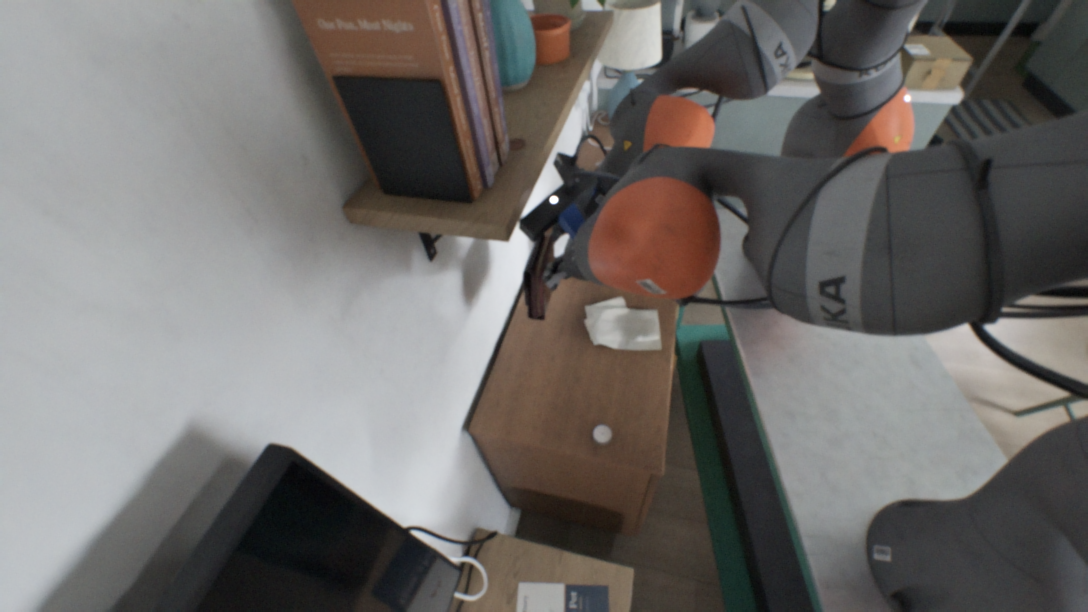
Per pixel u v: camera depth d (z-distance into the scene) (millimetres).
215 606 278
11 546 255
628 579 983
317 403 487
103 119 268
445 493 887
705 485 1385
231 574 286
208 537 285
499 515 1328
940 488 783
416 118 401
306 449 481
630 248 397
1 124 228
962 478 792
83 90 257
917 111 1672
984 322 277
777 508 1225
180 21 302
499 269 1010
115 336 291
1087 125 235
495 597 975
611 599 960
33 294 249
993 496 549
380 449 627
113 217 280
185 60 308
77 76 254
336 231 478
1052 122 249
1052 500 468
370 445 601
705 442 1464
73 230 262
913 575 642
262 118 372
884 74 741
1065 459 460
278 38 376
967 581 570
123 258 289
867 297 280
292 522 334
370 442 600
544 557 1022
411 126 409
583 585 980
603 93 1908
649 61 1465
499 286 1027
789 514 792
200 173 329
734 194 430
